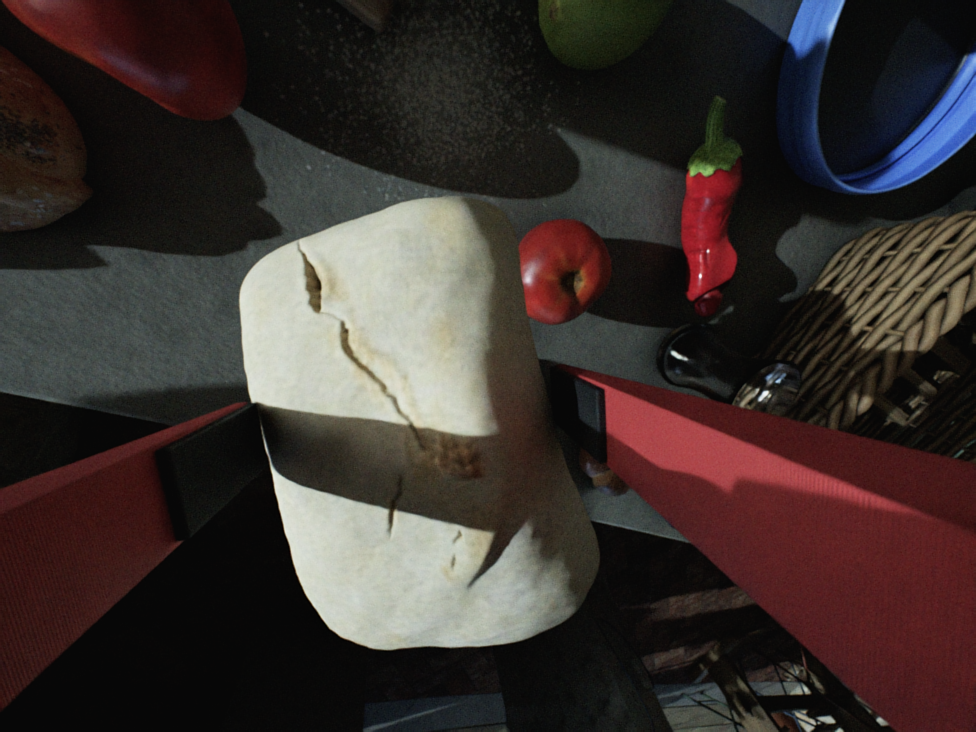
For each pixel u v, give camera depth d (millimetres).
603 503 396
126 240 189
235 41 142
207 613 1435
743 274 314
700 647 3077
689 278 270
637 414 67
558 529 88
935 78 280
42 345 198
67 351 202
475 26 191
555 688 1244
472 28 191
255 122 183
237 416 85
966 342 434
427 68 192
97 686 1432
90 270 190
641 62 220
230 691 1658
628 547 2105
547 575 85
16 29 153
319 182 200
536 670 1319
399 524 82
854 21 243
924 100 286
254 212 198
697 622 2843
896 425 480
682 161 254
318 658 1502
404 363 80
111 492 55
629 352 314
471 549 78
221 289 209
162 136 176
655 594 2452
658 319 308
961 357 420
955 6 260
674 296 302
